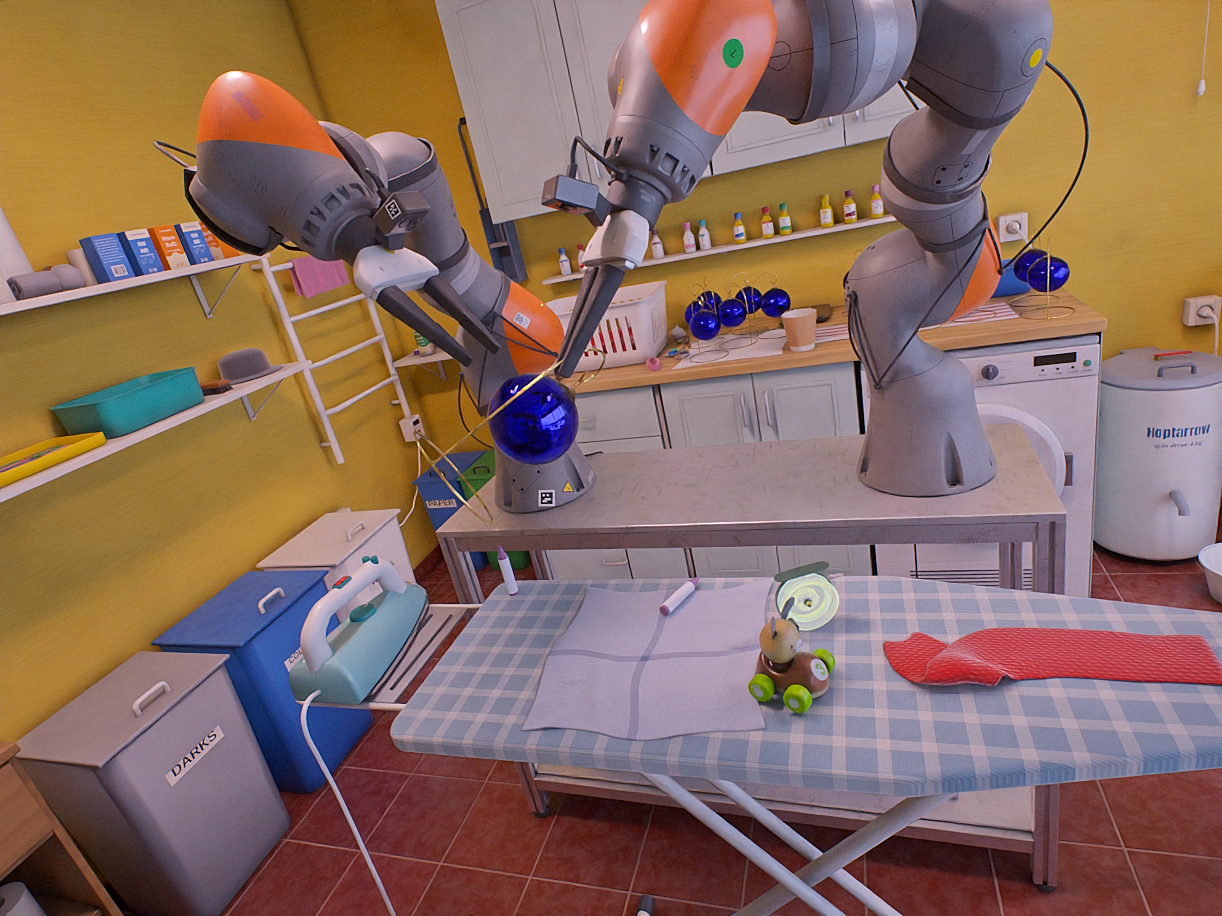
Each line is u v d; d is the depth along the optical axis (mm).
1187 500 2100
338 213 722
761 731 787
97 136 1964
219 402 1966
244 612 2003
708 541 1309
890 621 914
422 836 1848
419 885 1712
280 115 716
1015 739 708
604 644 997
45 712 1734
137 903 1778
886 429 1237
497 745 860
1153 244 2199
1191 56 1994
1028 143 2187
